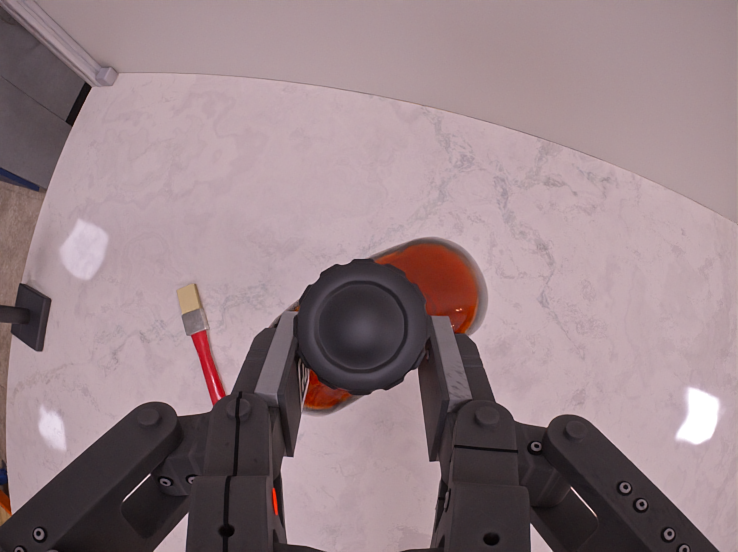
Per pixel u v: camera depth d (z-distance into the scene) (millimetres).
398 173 317
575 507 70
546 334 290
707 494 247
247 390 87
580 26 175
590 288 292
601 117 250
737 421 256
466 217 308
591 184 305
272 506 57
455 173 314
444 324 108
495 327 294
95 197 338
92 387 309
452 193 312
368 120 326
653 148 255
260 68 322
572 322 290
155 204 330
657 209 297
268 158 327
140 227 328
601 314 288
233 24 260
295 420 95
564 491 69
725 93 155
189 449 69
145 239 326
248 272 314
